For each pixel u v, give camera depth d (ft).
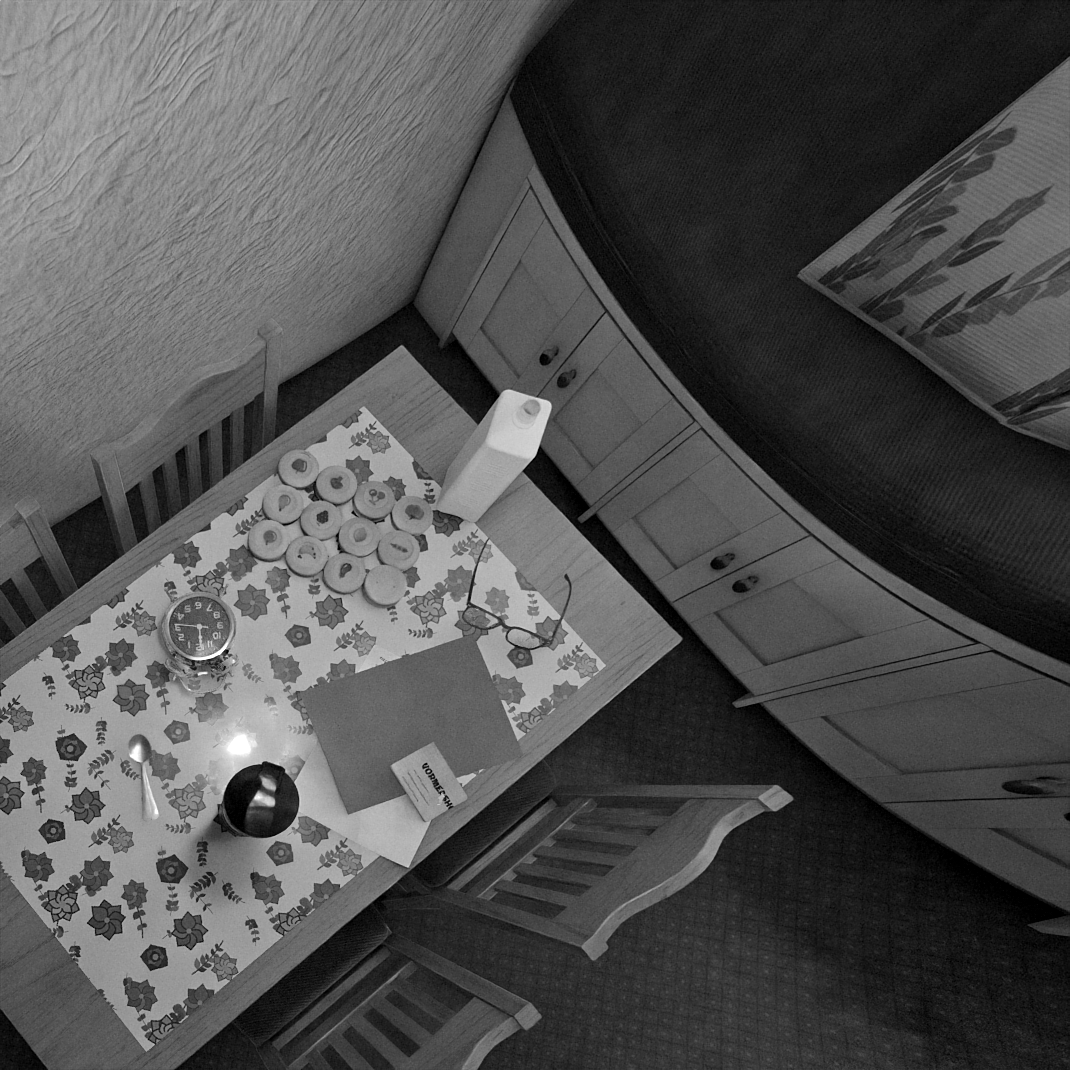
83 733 3.389
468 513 3.446
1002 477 4.539
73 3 3.094
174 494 3.865
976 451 4.557
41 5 3.034
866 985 5.650
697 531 5.301
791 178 4.753
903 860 5.764
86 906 3.288
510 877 3.995
